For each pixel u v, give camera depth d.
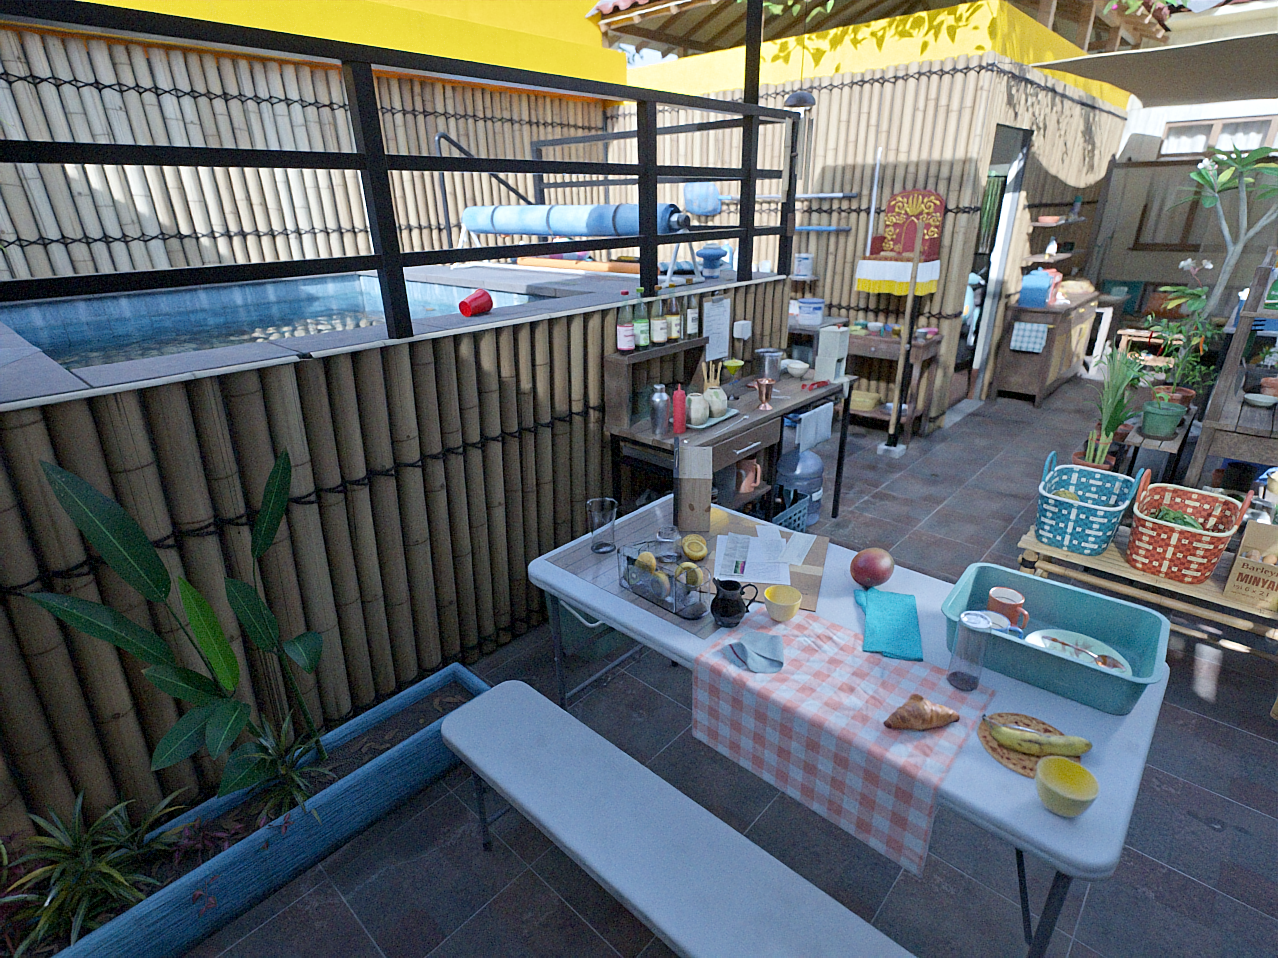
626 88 2.516
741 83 5.354
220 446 1.805
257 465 1.887
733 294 3.367
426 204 5.288
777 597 1.739
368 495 2.176
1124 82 5.046
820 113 4.979
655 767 2.209
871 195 4.929
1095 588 3.164
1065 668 1.392
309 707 2.203
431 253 2.123
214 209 4.247
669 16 6.560
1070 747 1.249
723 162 5.647
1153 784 2.111
